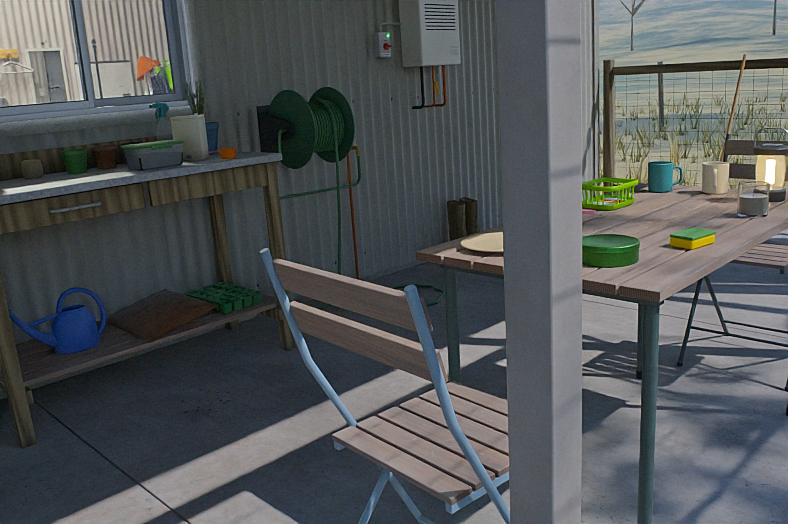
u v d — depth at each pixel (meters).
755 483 1.955
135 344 2.770
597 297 3.665
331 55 3.867
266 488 2.112
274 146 3.562
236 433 2.467
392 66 4.193
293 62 3.697
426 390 2.711
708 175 2.273
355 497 2.036
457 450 1.344
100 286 3.124
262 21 3.522
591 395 2.572
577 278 0.926
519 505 1.004
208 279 3.507
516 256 0.913
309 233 3.917
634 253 1.530
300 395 2.741
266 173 3.021
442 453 1.336
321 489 2.089
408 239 4.484
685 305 3.450
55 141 2.913
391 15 4.126
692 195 2.285
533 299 0.908
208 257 3.484
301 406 2.646
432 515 1.927
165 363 3.159
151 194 2.668
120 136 3.108
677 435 2.247
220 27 3.371
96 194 2.515
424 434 1.413
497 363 2.918
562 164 0.866
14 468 2.310
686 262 1.523
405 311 1.061
